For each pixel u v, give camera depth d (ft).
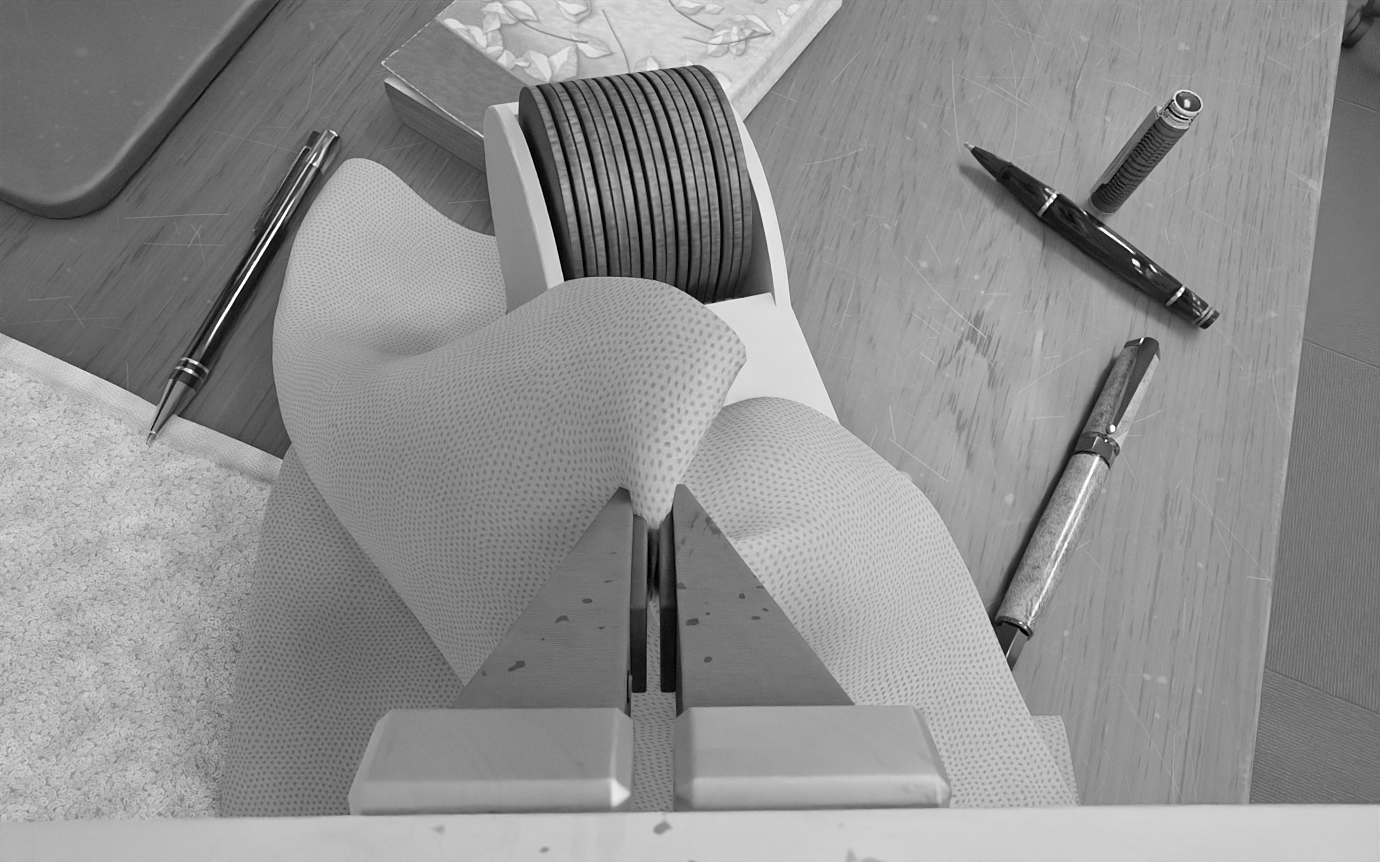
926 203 1.209
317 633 0.871
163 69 1.098
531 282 0.746
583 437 0.469
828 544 0.523
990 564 1.020
